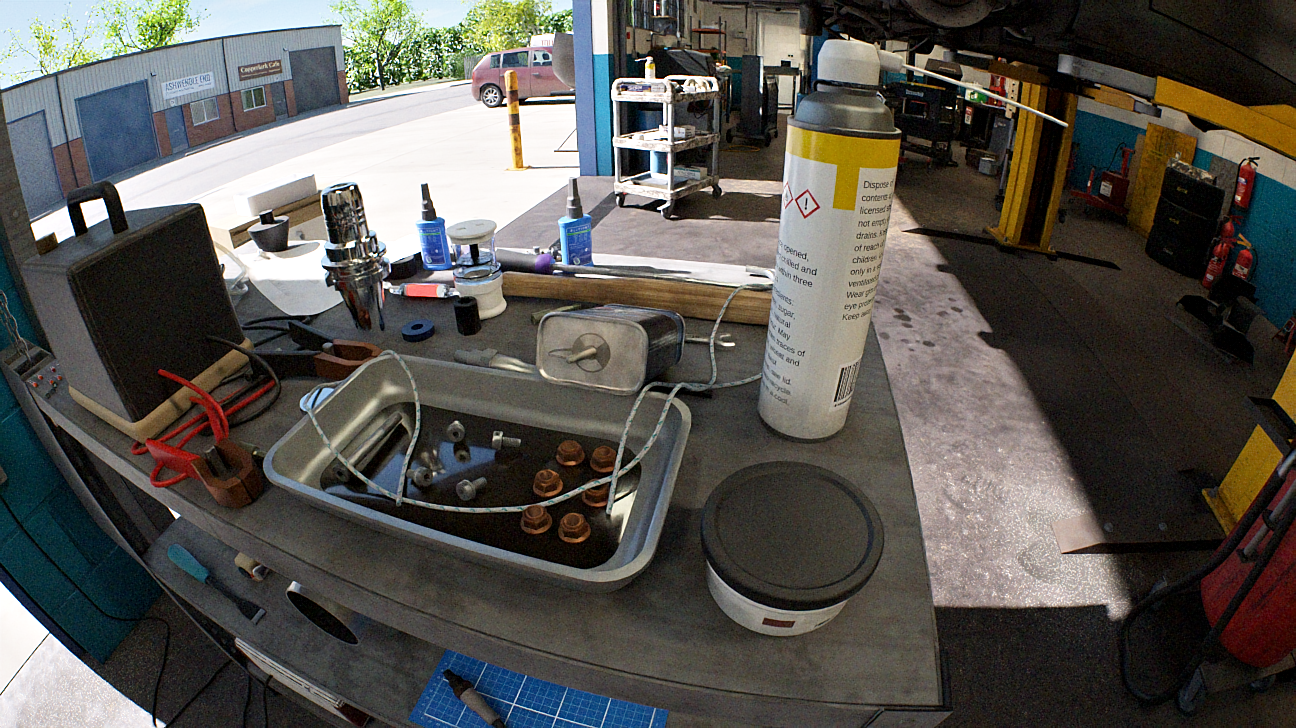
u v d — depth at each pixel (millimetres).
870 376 412
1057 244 3308
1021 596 993
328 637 544
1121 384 1691
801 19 1736
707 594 249
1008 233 3094
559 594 251
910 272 2732
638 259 638
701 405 388
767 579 208
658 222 3468
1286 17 521
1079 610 909
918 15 1151
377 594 246
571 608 244
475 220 502
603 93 4310
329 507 265
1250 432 1275
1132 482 1230
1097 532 1050
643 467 316
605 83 4259
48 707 577
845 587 198
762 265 2804
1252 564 514
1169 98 869
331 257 414
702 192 4148
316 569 256
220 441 315
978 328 2166
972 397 1719
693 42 8244
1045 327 2161
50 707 581
